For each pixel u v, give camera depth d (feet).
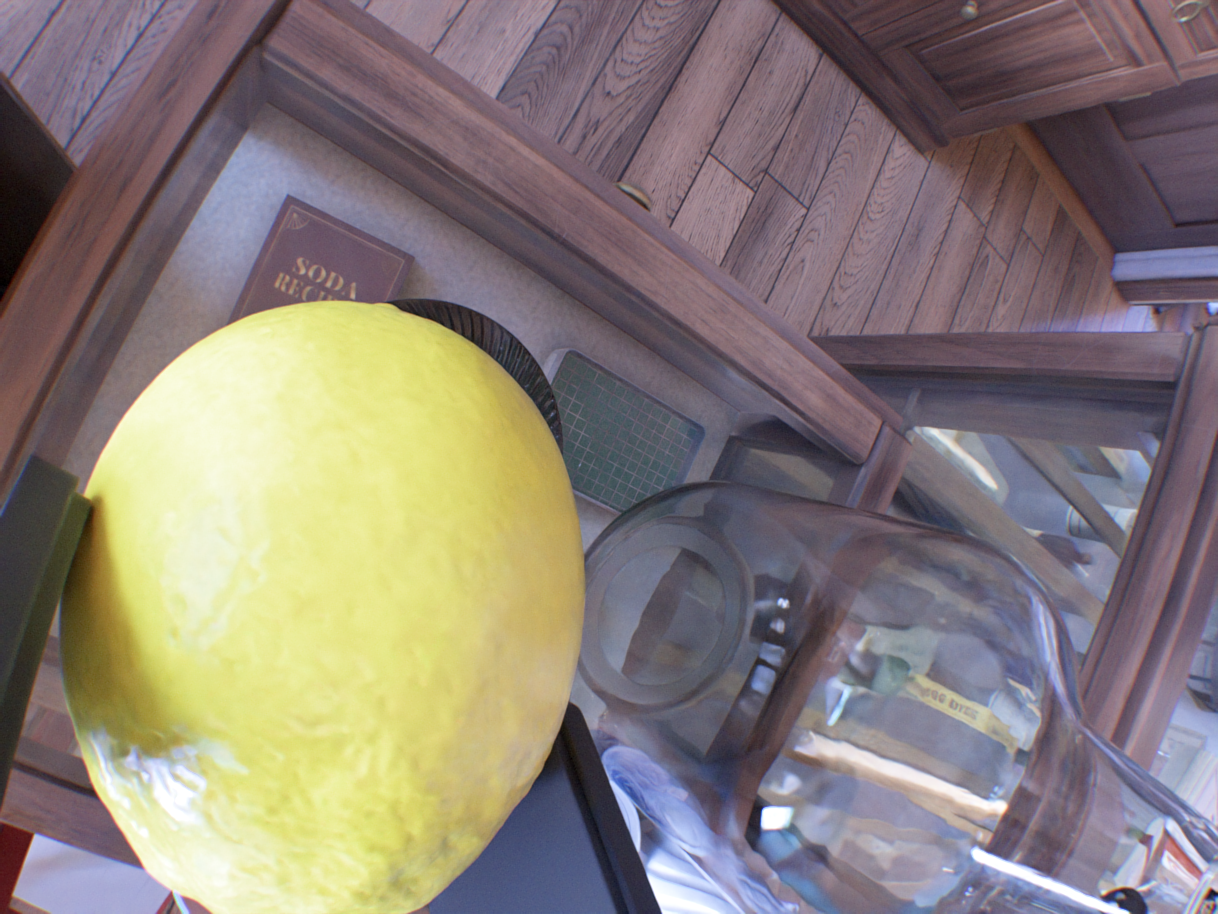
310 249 1.611
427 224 1.768
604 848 0.273
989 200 5.896
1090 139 5.753
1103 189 6.207
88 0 3.072
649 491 2.053
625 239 1.336
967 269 5.842
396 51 1.160
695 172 4.630
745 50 4.687
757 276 4.921
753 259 4.892
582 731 0.324
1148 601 1.239
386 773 0.197
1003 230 6.014
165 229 1.524
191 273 1.556
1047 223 6.304
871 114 5.216
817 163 5.040
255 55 1.071
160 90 0.984
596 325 1.990
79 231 0.964
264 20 1.034
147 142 0.988
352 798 0.194
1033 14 3.689
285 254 1.590
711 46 4.574
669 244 1.420
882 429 1.681
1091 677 1.277
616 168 4.398
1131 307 7.151
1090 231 6.632
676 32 4.456
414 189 1.742
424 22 3.805
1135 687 1.210
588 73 4.245
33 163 1.259
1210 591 1.247
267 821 0.189
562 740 0.314
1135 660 1.215
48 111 3.082
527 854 0.287
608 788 0.302
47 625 0.166
